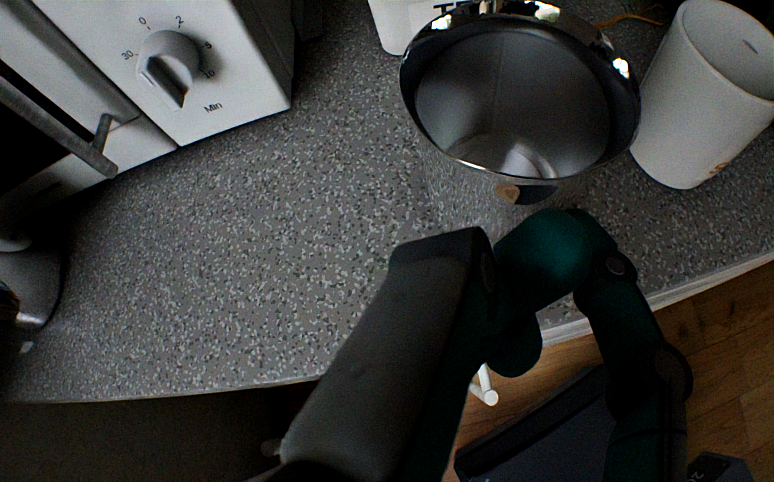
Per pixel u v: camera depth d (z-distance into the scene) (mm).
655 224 200
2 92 129
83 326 253
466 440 971
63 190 279
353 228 236
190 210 267
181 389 220
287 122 277
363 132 260
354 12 312
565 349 1003
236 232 252
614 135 124
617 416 79
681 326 944
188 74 186
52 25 145
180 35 178
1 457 263
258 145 275
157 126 249
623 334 81
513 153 232
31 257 241
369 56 286
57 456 341
